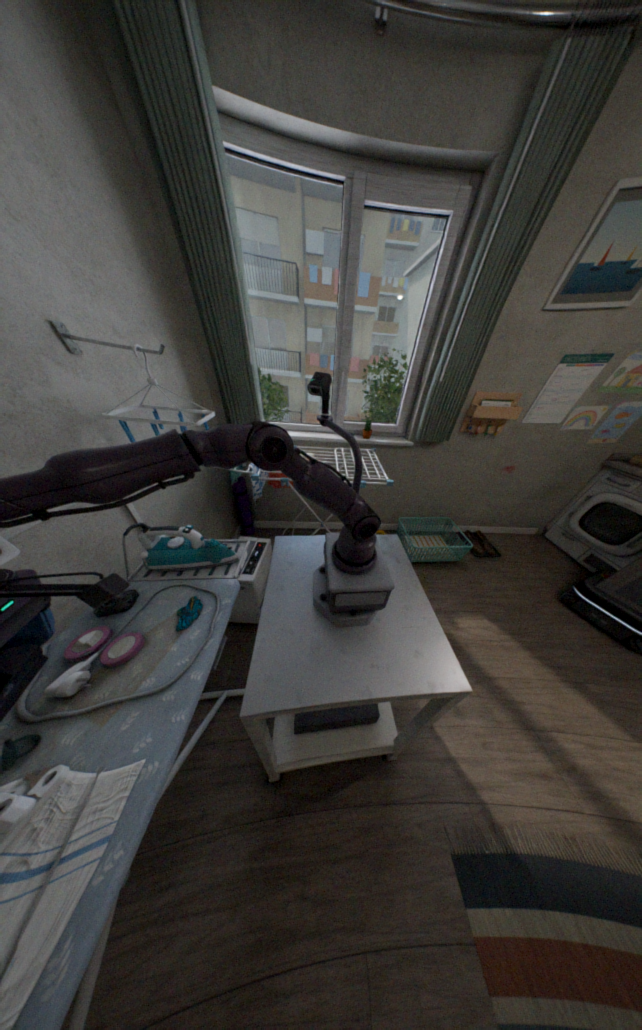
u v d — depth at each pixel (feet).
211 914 2.820
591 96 3.457
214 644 1.972
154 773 1.459
